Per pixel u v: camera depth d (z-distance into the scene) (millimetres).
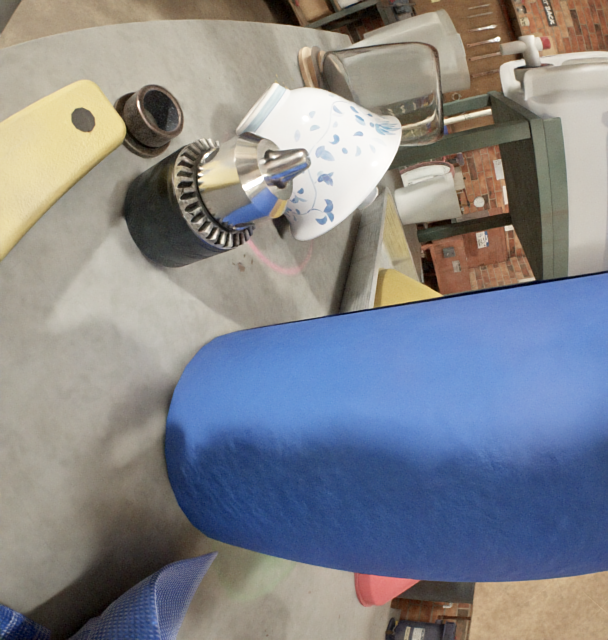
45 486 75
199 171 102
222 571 129
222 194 100
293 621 164
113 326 108
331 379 96
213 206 104
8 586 52
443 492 71
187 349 138
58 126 78
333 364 100
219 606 121
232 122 186
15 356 75
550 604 232
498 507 65
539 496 61
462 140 416
